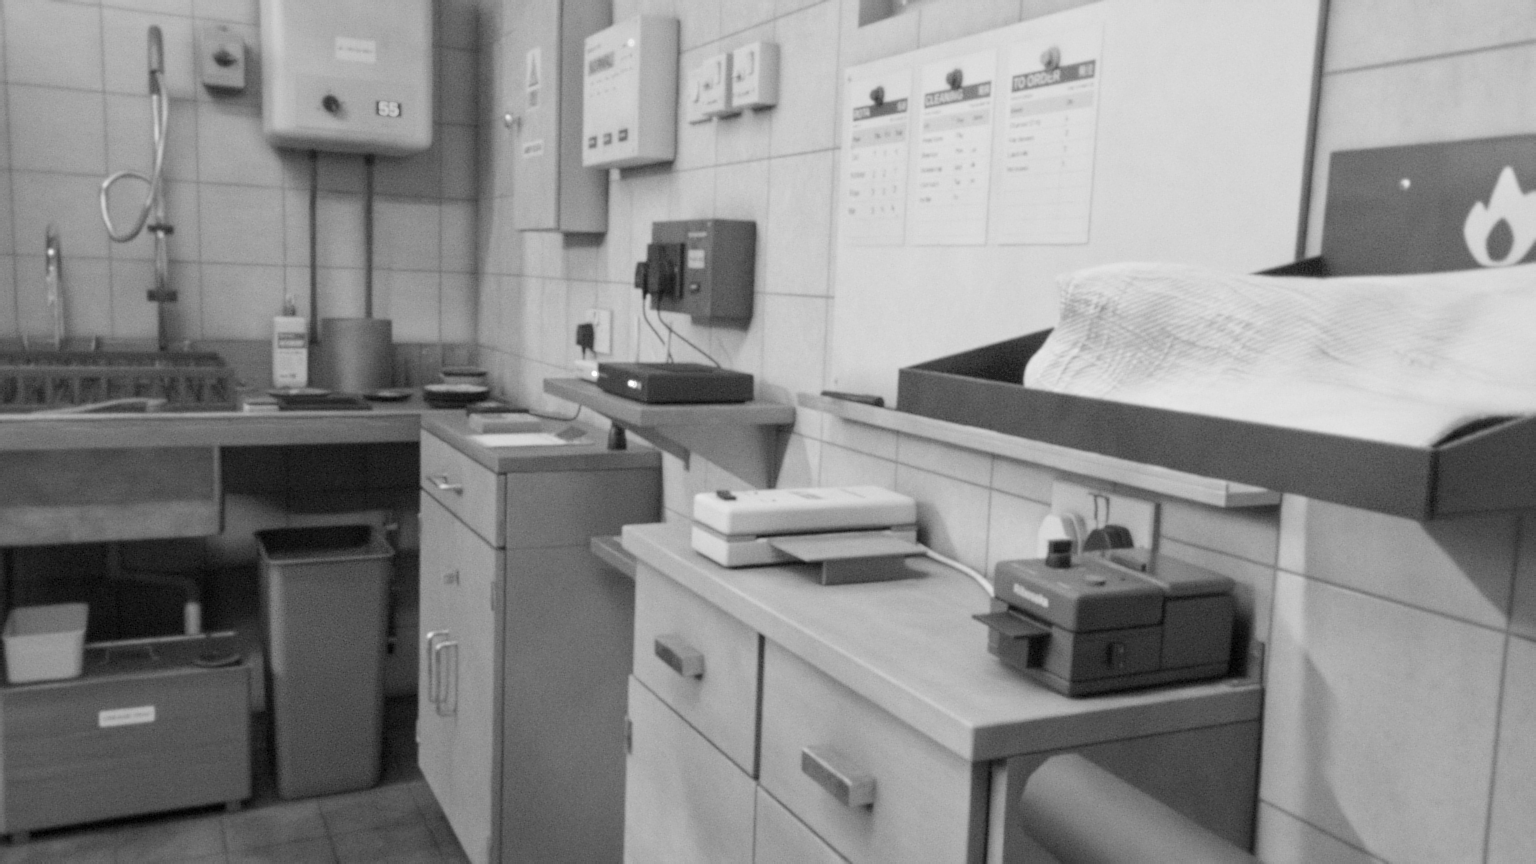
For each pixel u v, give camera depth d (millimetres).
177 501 2865
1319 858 1048
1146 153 1190
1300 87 1034
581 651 2326
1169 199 1165
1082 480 1296
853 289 1681
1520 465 535
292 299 3276
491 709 2277
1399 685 978
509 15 3220
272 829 2791
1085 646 1024
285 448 3440
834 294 1750
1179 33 1151
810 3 1795
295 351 3332
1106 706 1019
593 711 2351
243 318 3355
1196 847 313
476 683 2377
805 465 1837
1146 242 1192
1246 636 1109
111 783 2744
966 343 1453
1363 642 1005
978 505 1458
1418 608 962
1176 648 1068
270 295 3376
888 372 1606
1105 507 1247
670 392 1808
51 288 2889
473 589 2385
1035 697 1033
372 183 3380
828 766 1144
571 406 2834
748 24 1976
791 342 1868
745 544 1429
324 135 3091
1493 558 909
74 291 3183
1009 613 1086
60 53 3109
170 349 3271
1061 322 806
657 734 1597
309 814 2870
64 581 3256
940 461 1525
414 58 3153
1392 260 968
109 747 2733
